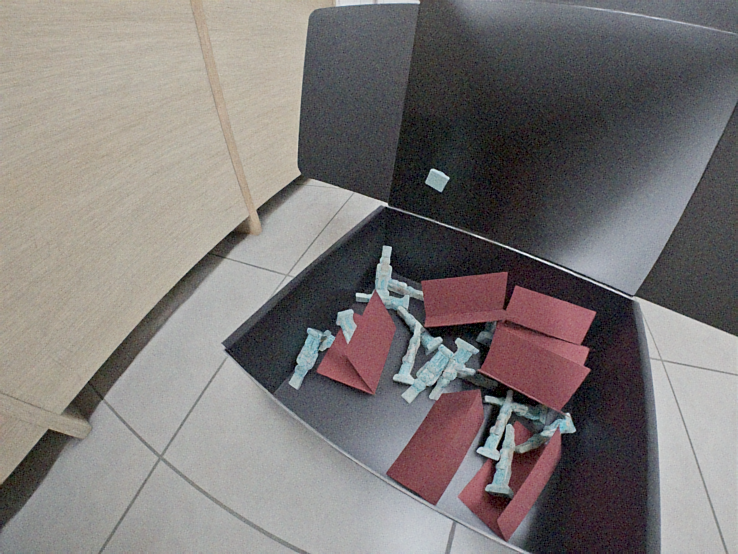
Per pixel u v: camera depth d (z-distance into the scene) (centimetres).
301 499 17.9
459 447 18.6
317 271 24.6
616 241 18.7
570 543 11.1
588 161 17.9
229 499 17.3
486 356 28.1
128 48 16.6
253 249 44.4
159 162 25.1
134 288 25.4
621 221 17.9
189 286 37.9
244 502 17.3
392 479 19.2
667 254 15.8
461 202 26.4
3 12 7.5
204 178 32.5
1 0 7.1
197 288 37.5
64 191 15.8
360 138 26.3
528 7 14.9
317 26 18.8
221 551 13.8
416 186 28.6
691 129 11.8
